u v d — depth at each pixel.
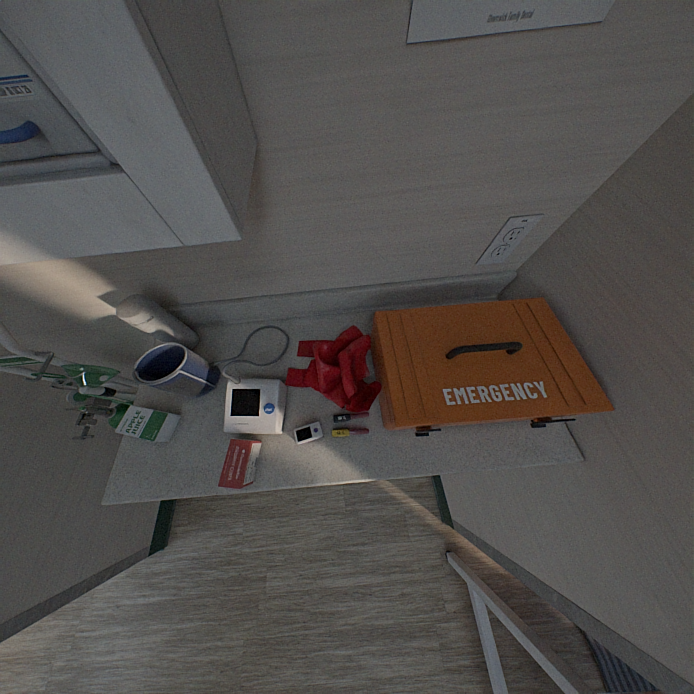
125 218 0.159
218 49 0.173
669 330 0.298
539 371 0.371
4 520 0.592
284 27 0.197
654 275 0.307
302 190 0.324
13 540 0.604
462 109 0.258
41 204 0.146
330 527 1.085
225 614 0.969
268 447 0.453
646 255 0.313
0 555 0.579
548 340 0.394
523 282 0.513
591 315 0.386
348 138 0.273
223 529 1.105
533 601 0.935
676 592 0.316
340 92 0.237
